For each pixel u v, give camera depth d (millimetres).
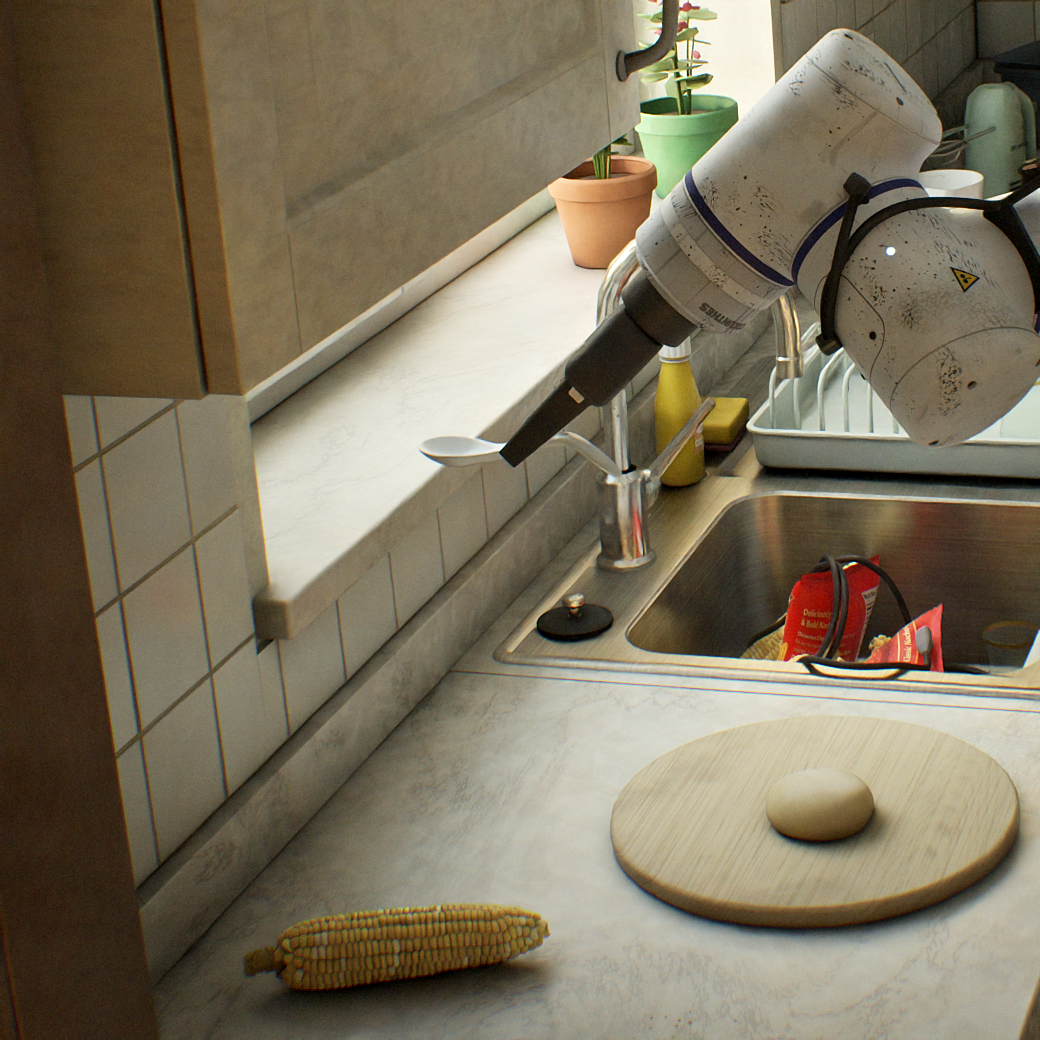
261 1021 1617
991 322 1491
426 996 1636
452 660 2138
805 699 2038
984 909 1701
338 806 1904
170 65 1083
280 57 1160
